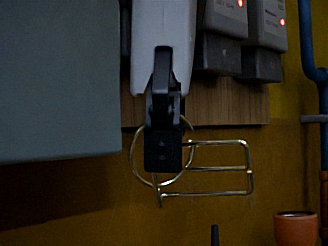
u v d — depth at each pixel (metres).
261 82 0.902
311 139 1.245
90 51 0.353
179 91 0.434
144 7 0.413
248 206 0.920
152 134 0.448
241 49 0.837
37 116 0.310
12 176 0.478
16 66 0.297
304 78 1.215
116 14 0.378
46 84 0.317
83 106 0.346
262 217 0.973
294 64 1.157
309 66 1.048
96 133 0.356
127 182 0.627
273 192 1.023
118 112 0.377
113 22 0.375
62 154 0.328
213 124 0.782
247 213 0.916
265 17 0.825
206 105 0.765
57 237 0.524
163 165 0.449
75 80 0.340
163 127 0.433
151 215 0.667
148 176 0.664
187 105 0.719
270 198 1.009
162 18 0.414
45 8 0.318
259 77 0.828
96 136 0.356
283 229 0.714
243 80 0.854
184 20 0.416
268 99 0.971
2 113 0.288
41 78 0.314
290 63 1.134
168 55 0.419
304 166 1.193
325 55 1.383
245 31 0.757
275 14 0.865
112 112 0.371
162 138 0.441
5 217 0.468
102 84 0.363
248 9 0.823
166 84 0.401
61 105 0.328
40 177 0.508
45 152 0.315
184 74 0.427
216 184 0.819
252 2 0.819
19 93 0.299
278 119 1.056
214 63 0.697
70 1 0.337
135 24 0.418
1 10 0.288
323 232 1.152
